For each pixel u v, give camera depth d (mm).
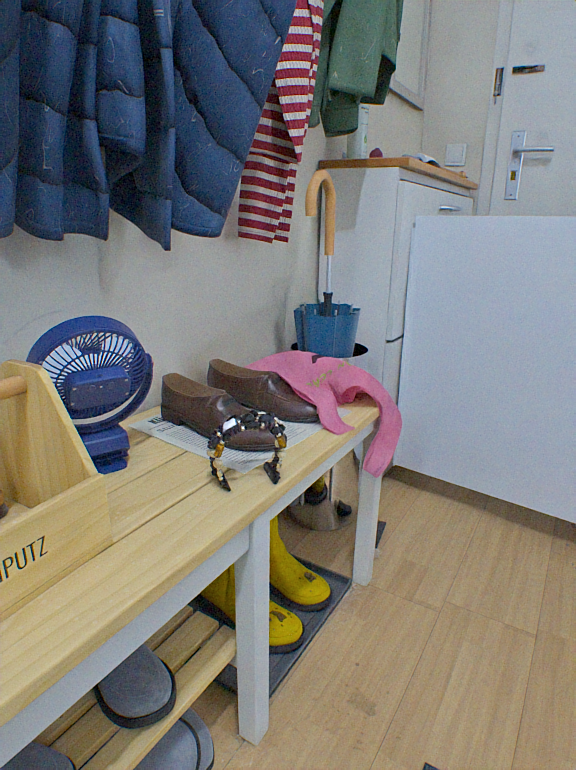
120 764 549
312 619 1007
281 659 911
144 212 684
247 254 1091
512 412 1242
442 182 1507
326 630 984
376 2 918
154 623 493
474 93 1780
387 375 1343
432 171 1315
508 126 1720
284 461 715
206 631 744
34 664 375
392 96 1600
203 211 733
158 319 898
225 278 1041
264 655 712
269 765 726
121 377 635
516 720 799
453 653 932
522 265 1147
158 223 644
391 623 1004
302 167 1215
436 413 1381
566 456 1181
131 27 529
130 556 505
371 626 996
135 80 542
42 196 538
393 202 1206
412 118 1789
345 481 1270
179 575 497
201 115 655
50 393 487
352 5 928
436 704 828
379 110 1535
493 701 833
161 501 606
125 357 646
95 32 510
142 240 831
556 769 719
